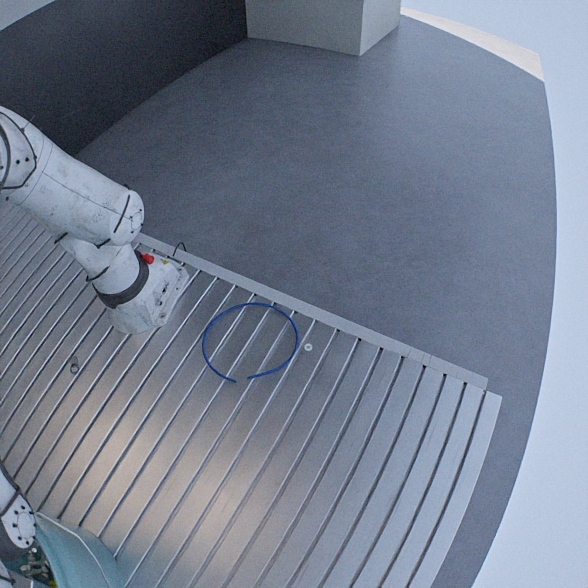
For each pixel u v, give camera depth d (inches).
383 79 127.38
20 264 39.70
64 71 86.04
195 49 130.44
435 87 125.93
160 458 28.34
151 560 23.43
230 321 35.32
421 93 122.24
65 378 31.97
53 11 70.38
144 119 114.35
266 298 36.66
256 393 31.55
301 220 86.80
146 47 108.97
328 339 34.20
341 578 22.88
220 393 32.04
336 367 32.72
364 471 27.72
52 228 24.65
